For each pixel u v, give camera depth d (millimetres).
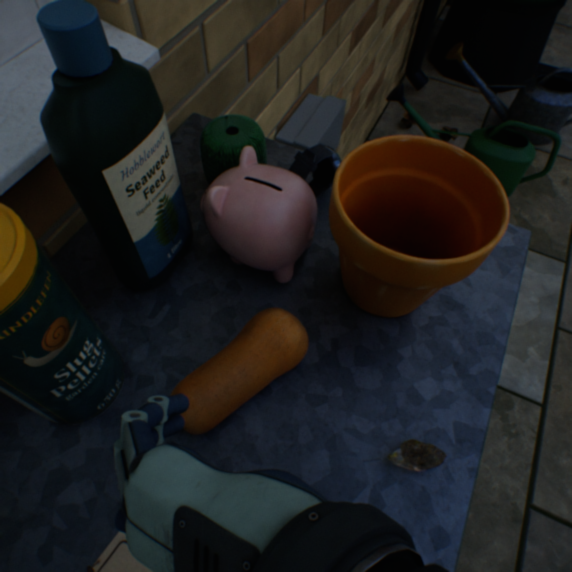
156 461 171
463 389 390
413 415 376
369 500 339
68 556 314
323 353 404
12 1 367
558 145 1544
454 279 327
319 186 512
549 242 1632
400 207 424
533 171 1838
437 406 381
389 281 331
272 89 803
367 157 377
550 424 1264
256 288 440
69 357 290
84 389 325
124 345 403
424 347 411
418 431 369
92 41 258
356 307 432
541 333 1423
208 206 380
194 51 544
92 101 278
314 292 440
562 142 1945
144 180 340
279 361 352
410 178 400
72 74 269
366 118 1742
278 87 828
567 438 1243
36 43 403
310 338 412
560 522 1132
